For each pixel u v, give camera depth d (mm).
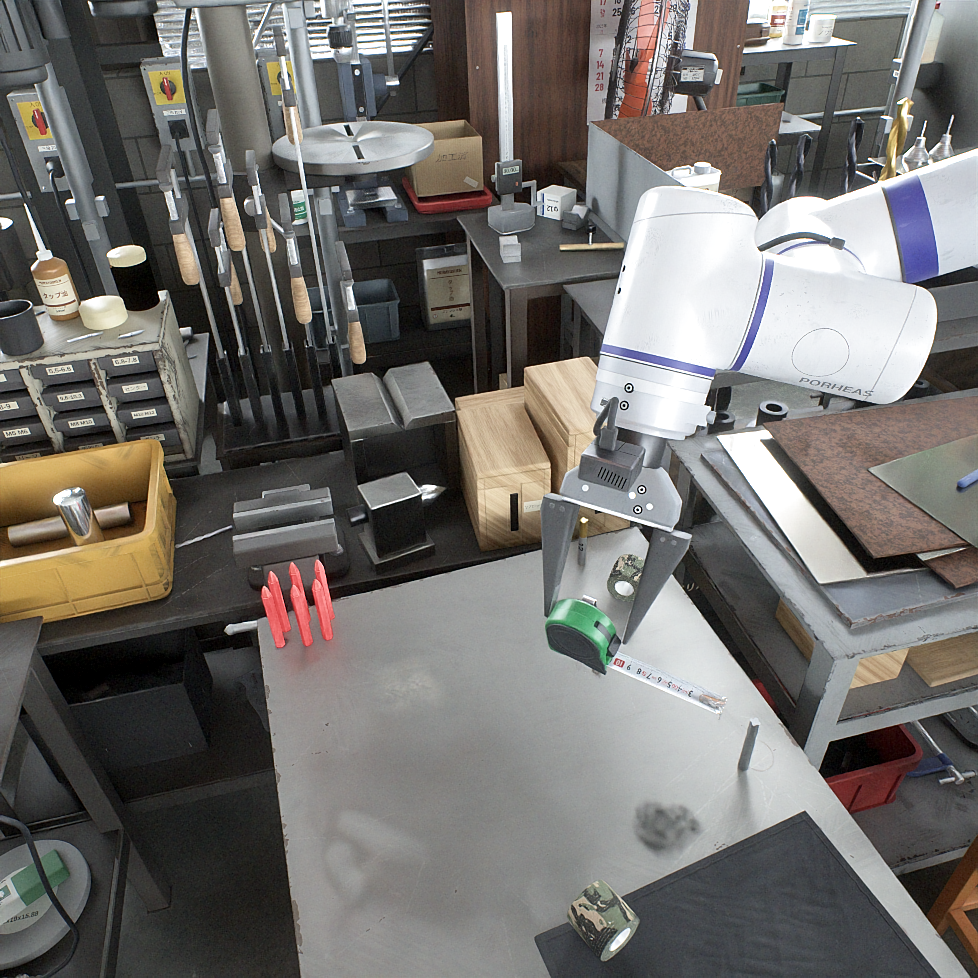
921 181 706
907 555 1141
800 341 636
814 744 1171
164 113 2797
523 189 2733
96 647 1727
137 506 1566
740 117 2175
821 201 784
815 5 3217
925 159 2256
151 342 1513
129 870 1568
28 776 1677
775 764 969
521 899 851
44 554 1257
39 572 1275
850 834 896
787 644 1279
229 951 1604
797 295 631
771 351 646
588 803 936
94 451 1486
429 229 2412
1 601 1287
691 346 649
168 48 2772
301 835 916
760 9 3174
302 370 2048
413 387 1533
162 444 1671
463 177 2435
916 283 1737
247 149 1713
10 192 2910
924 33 2242
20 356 1483
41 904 1360
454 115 2776
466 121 2535
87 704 1549
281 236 1848
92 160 2584
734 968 790
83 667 1751
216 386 3428
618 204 1989
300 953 815
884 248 716
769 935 813
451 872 876
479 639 1143
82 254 2742
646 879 864
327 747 1008
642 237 654
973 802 1631
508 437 1423
